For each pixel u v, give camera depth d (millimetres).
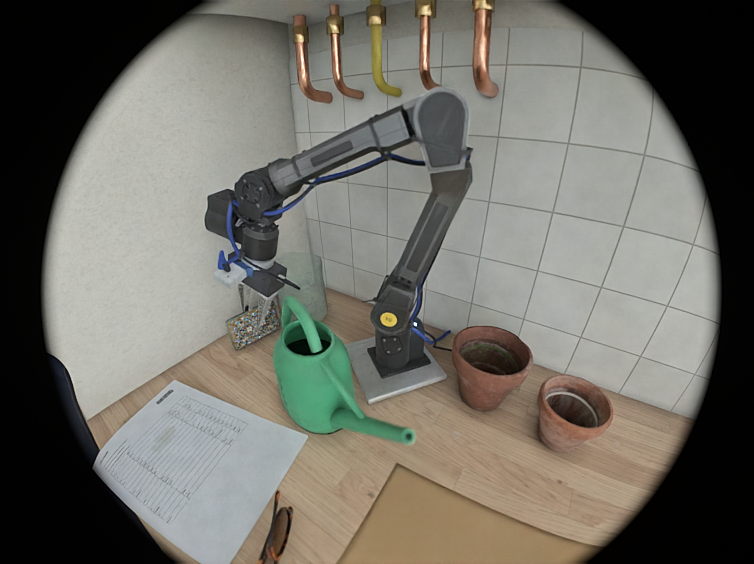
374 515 337
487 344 496
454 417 460
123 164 394
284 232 705
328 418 410
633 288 405
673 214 337
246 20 465
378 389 496
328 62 521
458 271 566
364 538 314
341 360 407
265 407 477
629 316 424
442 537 313
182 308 544
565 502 336
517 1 330
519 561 283
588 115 349
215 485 361
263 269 485
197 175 498
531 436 424
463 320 609
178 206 487
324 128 594
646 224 363
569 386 415
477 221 503
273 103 576
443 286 600
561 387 418
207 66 446
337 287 794
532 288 499
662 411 437
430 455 406
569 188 403
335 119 570
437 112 306
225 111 502
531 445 411
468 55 396
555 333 508
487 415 461
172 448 399
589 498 336
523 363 438
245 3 350
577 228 419
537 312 511
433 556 296
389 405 481
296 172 390
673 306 379
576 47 318
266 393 502
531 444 413
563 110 364
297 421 430
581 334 481
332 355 402
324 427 417
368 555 298
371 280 709
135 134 394
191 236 522
